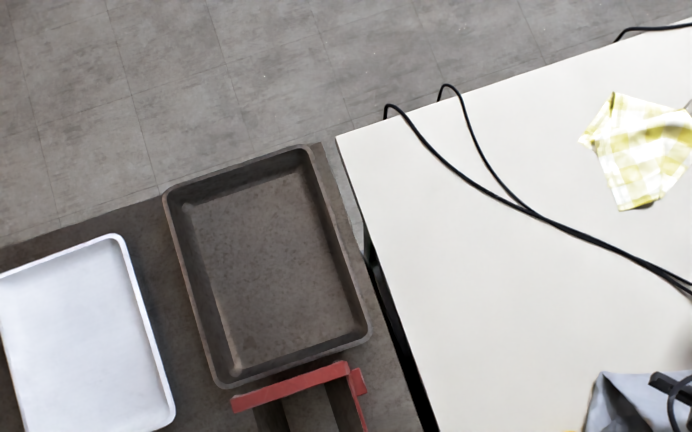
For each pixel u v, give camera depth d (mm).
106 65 1992
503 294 896
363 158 948
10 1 2057
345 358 887
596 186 923
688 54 960
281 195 939
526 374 871
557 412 859
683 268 892
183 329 906
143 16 2023
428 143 943
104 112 1958
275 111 1933
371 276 1811
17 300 924
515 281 899
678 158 912
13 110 1974
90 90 1976
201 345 900
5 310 905
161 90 1965
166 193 888
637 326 878
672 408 588
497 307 892
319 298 904
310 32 1984
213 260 923
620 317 882
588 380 866
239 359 891
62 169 1925
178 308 913
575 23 1948
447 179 935
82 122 1954
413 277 907
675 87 949
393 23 1977
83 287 924
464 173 936
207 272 920
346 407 757
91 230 944
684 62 957
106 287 922
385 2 1994
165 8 2025
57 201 1903
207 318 874
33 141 1949
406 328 892
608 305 886
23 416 861
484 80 1922
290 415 780
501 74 1924
